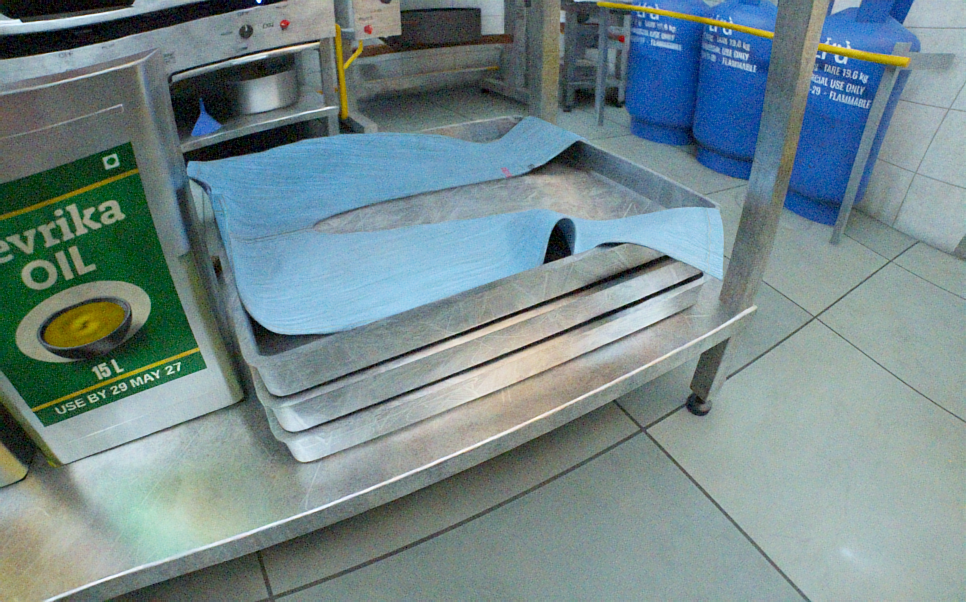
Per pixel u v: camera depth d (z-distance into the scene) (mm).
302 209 628
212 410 469
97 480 393
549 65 794
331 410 398
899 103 1138
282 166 671
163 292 382
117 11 1113
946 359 772
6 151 260
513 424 462
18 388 340
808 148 1169
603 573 524
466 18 1743
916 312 903
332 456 434
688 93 1622
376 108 2241
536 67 804
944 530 503
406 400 428
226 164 645
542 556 549
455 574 533
